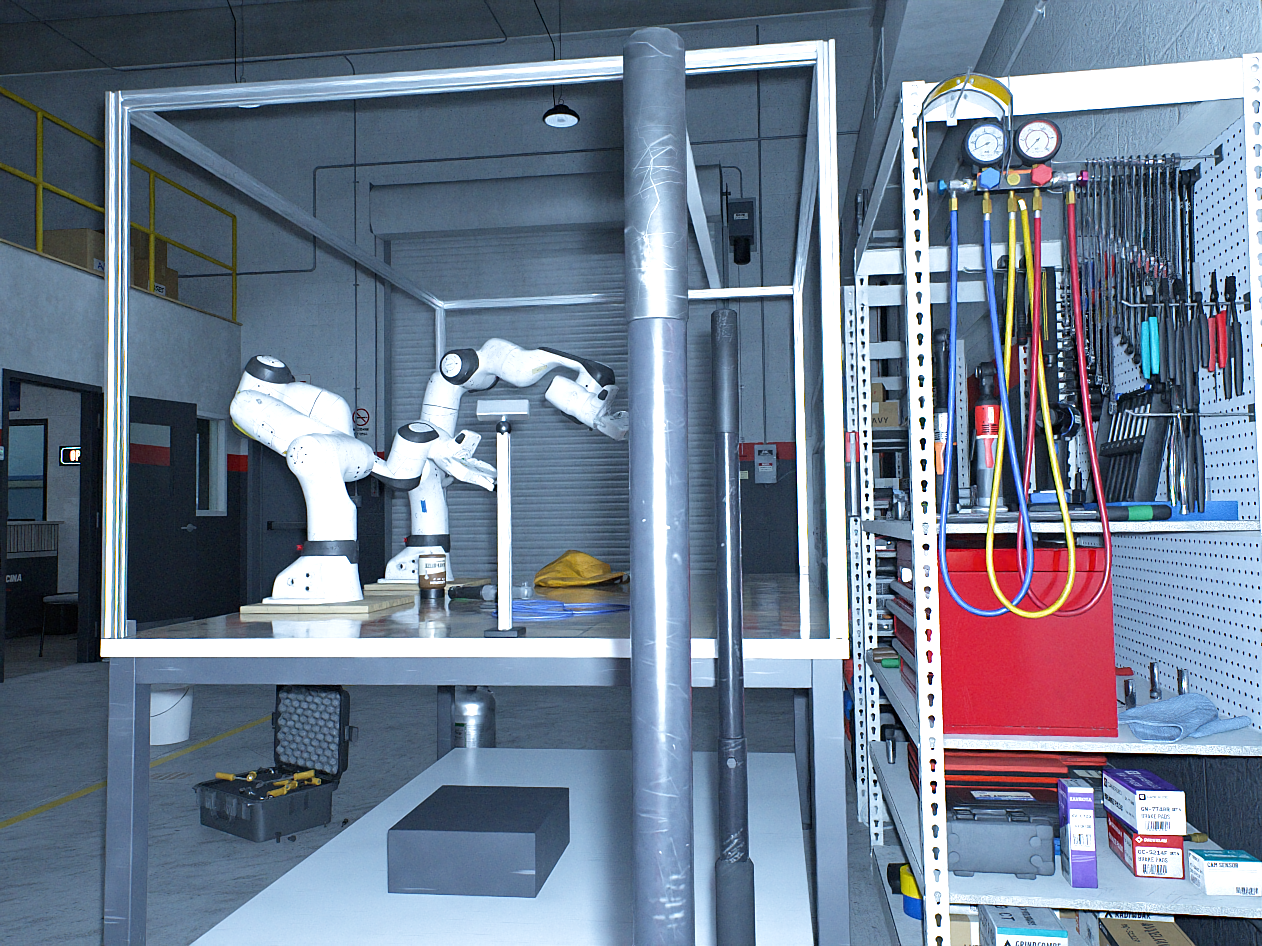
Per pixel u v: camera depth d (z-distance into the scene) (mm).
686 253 522
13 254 7088
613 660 1707
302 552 2370
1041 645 1851
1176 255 1993
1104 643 1836
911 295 1868
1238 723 1873
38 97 10443
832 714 1655
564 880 2280
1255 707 1896
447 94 9826
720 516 1218
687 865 492
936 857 1903
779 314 9273
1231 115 1931
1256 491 1870
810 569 8420
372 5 9643
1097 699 1833
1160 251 2101
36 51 10136
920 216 1873
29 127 10442
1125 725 1930
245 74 10134
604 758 3415
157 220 10196
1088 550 1847
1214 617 2061
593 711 5487
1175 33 2382
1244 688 1938
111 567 1834
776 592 2648
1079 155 3125
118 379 1842
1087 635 1841
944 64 4349
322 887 2266
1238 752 1759
